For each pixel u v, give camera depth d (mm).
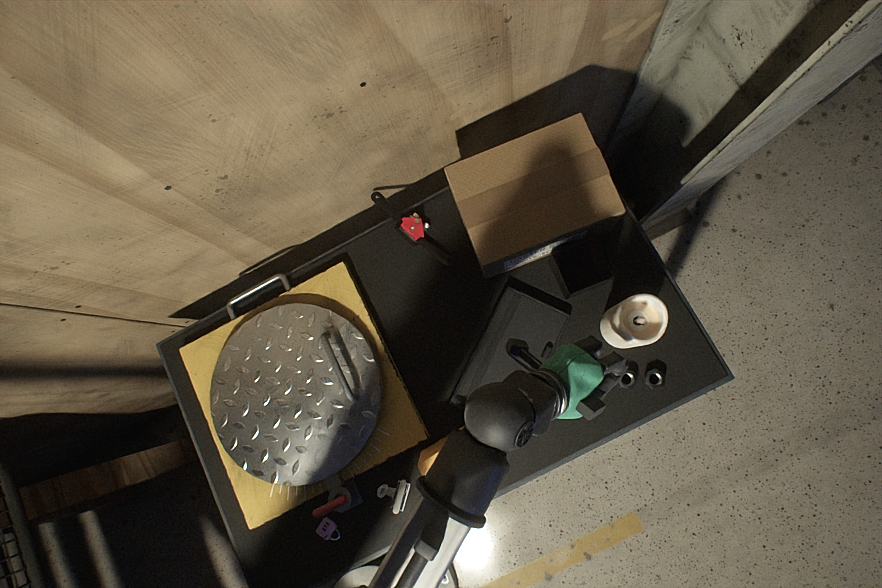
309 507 902
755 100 905
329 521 883
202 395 938
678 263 1626
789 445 1508
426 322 922
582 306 889
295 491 890
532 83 882
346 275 934
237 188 753
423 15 607
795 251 1584
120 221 694
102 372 1172
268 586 892
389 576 503
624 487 1552
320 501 901
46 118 493
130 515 1750
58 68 453
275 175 769
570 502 1566
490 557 1575
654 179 1436
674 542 1512
